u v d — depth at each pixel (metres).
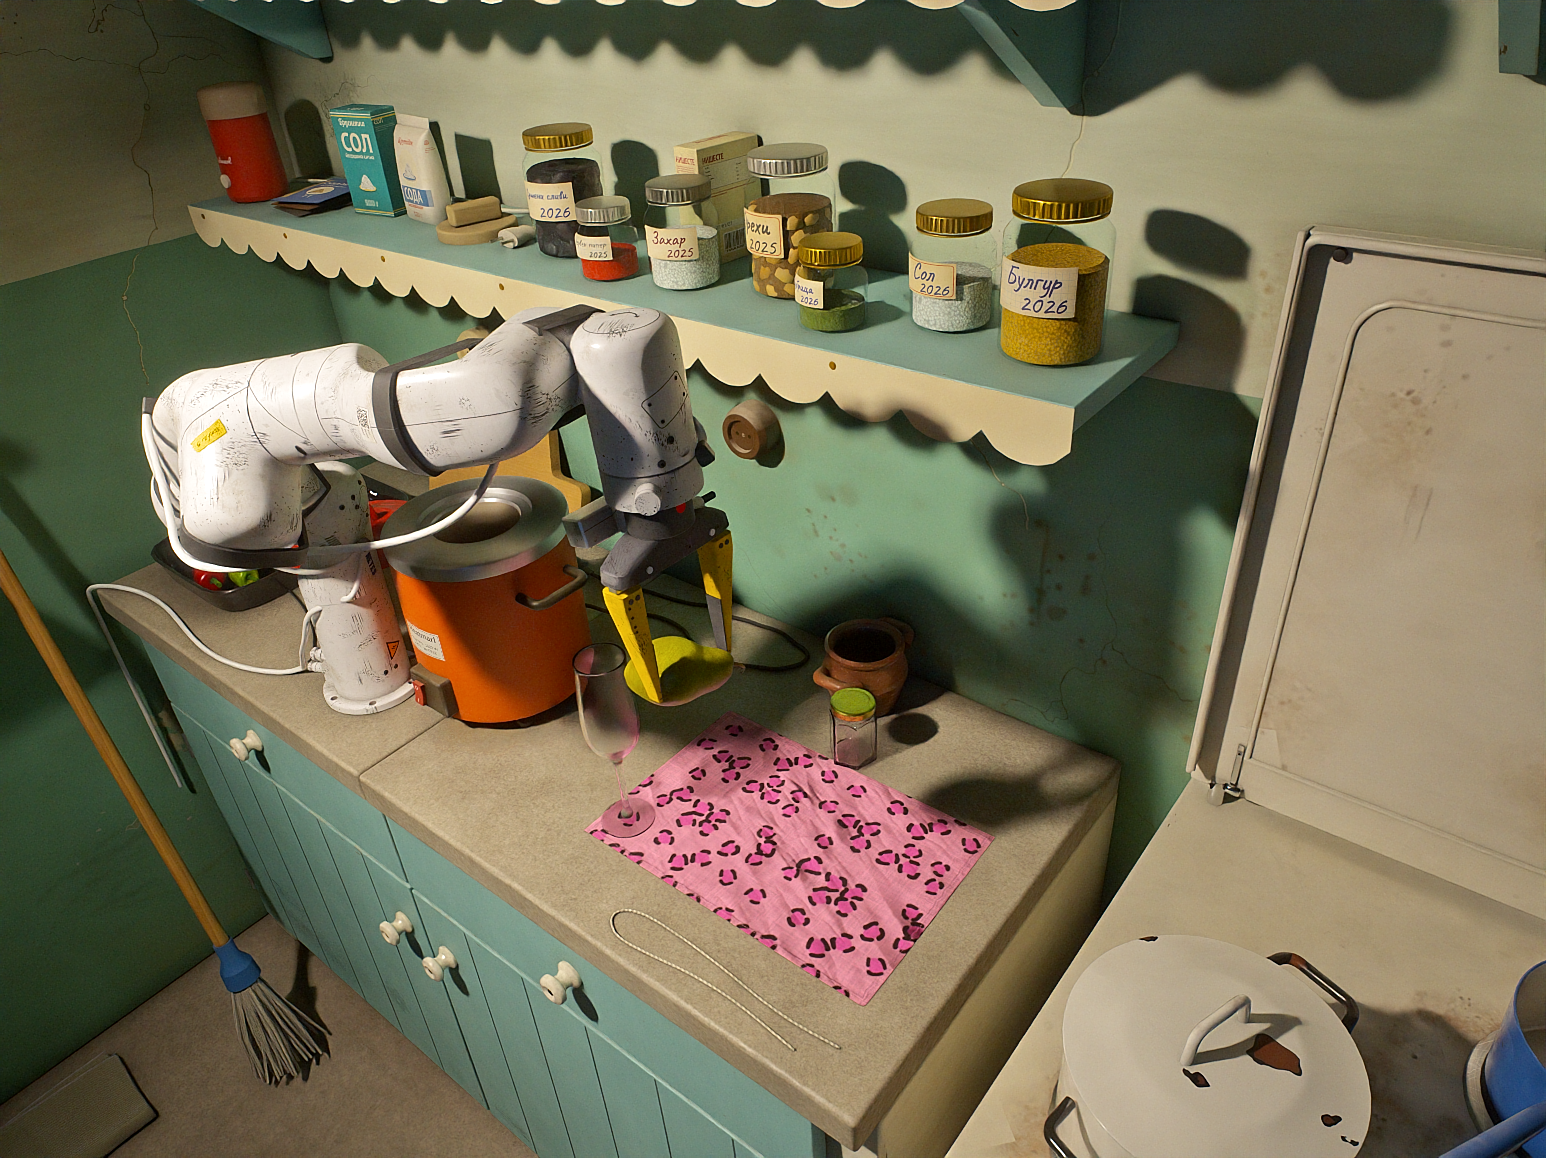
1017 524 1.142
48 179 1.459
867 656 1.322
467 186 1.461
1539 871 0.901
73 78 1.447
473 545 1.185
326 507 1.201
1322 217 0.825
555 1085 1.361
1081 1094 0.710
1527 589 0.817
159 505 1.096
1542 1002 0.822
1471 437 0.797
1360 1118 0.684
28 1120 1.742
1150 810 1.207
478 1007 1.415
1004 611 1.208
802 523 1.350
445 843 1.159
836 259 0.916
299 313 1.795
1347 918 0.954
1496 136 0.734
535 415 0.714
